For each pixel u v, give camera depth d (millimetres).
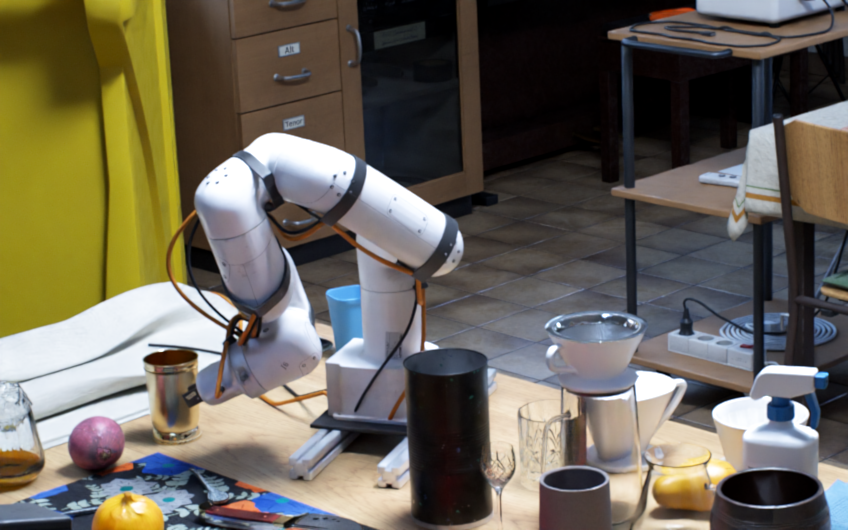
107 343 3497
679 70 6983
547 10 7638
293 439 3142
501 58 7526
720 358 5283
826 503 2476
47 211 4106
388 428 3063
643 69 7089
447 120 7007
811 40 5012
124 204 4086
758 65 4934
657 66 7044
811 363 4874
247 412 3252
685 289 6205
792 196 4605
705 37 5069
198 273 6543
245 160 2895
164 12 4510
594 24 7812
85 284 4150
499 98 7553
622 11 7900
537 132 7522
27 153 4073
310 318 3036
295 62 6375
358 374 3077
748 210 4764
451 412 2776
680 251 6551
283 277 2934
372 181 2872
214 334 3569
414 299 3072
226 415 3244
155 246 4438
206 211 2878
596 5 7802
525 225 6879
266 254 2913
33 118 4055
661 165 7498
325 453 3047
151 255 4350
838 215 4515
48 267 4138
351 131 6567
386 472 2953
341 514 2883
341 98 6518
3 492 3002
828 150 4462
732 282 6248
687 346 5346
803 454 2578
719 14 5208
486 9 7438
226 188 2874
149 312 3564
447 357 2860
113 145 4053
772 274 5710
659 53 7026
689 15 5324
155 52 4446
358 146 6596
